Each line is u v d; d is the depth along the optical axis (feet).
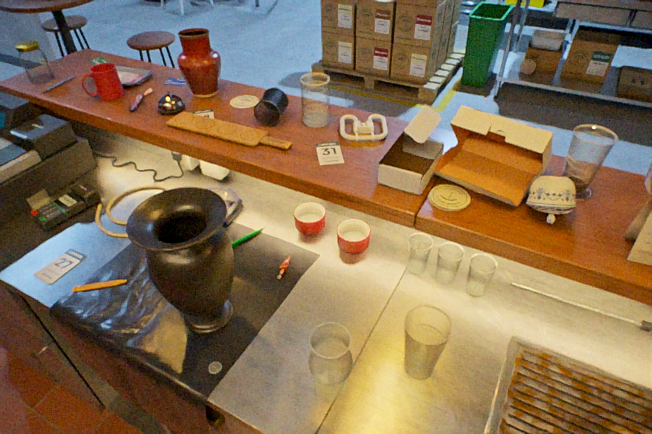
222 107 4.693
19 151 4.288
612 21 10.354
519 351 2.925
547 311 3.284
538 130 3.210
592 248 2.989
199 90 4.805
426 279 3.547
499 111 11.952
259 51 15.743
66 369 4.805
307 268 3.664
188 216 2.960
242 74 14.238
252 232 3.963
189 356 3.057
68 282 3.613
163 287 2.734
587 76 11.663
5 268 3.749
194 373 2.954
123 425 5.746
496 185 3.538
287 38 16.696
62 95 5.010
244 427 2.860
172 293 2.746
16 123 4.465
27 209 4.351
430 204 3.384
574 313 3.265
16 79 5.384
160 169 4.828
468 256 3.714
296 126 4.347
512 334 3.141
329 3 12.224
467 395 2.808
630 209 3.285
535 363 2.867
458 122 3.488
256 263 3.721
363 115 4.485
